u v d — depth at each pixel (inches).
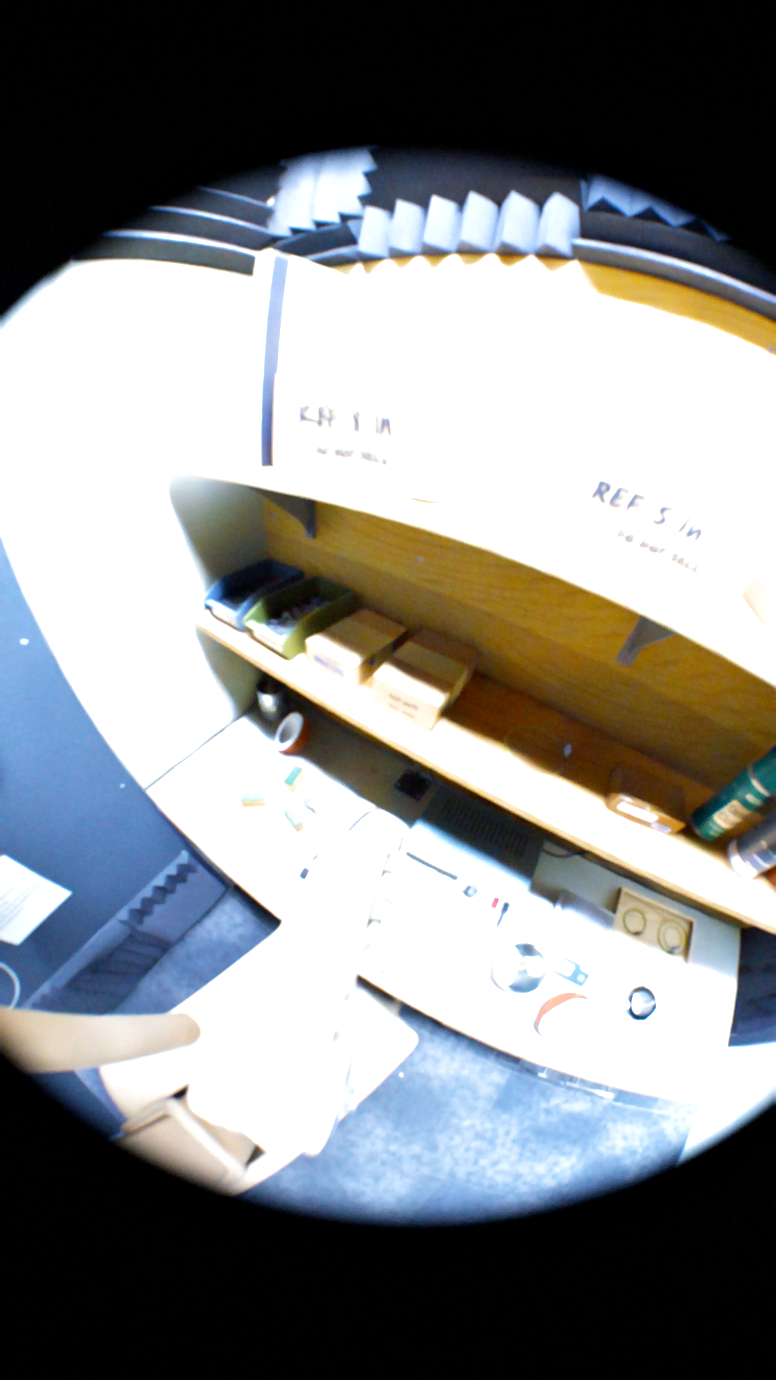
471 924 23.63
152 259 7.53
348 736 35.82
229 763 30.93
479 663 23.60
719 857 14.92
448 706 20.34
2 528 10.33
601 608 17.40
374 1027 14.64
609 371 10.81
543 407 13.21
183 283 9.92
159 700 25.09
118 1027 6.98
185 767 29.57
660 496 8.02
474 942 22.57
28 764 16.07
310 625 21.91
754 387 7.91
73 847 20.97
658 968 20.89
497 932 23.29
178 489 18.52
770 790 12.30
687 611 8.40
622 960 21.63
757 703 14.83
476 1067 33.29
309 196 8.27
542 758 19.01
